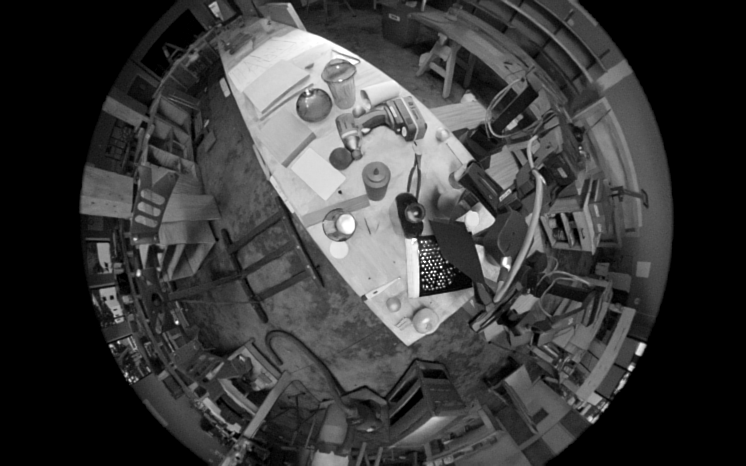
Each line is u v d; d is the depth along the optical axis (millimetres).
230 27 591
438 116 615
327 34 1590
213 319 1343
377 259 469
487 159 596
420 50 1559
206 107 1524
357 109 450
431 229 474
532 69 170
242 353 1136
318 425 1239
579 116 908
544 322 227
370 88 423
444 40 815
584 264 1395
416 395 1016
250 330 1350
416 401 1009
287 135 450
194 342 379
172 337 797
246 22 598
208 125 1497
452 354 1349
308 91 365
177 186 937
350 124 434
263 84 468
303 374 1324
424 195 479
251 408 570
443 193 436
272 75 471
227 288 1376
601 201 519
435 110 616
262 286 1385
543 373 1266
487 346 1350
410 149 486
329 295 1388
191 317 1327
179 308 1273
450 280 455
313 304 1381
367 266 467
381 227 473
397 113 420
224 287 1376
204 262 1388
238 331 1344
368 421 840
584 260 1400
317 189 478
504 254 127
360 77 504
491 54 675
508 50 698
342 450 487
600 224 580
